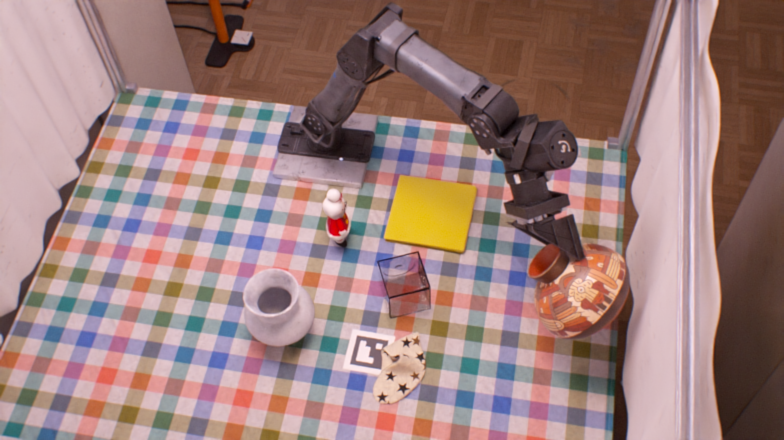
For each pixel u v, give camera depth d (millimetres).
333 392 1549
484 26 3059
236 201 1781
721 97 2838
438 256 1689
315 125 1716
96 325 1643
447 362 1569
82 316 1654
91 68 1837
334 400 1540
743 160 2700
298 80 2964
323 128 1702
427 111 2864
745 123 2777
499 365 1561
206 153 1851
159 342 1617
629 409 1488
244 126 1886
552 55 2971
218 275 1689
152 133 1888
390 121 1875
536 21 3060
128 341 1621
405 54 1385
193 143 1867
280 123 1886
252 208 1770
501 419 1507
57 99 1734
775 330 1791
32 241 1693
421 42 1396
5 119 1565
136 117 1914
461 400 1529
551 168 1327
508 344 1583
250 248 1719
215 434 1517
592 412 1506
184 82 2551
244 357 1593
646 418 1315
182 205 1782
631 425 1449
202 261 1708
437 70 1373
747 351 1973
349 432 1508
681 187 1048
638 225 1563
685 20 1194
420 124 1866
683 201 1036
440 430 1502
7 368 1603
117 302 1667
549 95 2877
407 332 1605
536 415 1508
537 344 1580
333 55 3018
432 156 1819
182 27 3118
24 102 1623
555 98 2869
